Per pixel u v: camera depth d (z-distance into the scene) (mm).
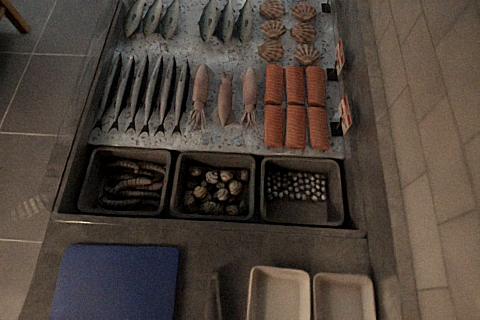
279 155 872
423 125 582
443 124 520
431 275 527
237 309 660
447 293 482
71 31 2167
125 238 717
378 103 745
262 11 1075
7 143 1790
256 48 1022
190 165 916
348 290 676
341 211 801
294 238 724
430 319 520
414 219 595
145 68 952
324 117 900
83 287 660
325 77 980
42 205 1642
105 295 655
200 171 875
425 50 584
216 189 876
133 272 676
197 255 704
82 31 2168
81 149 836
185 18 1073
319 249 715
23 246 1550
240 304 664
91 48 2103
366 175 757
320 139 857
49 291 665
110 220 733
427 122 569
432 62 560
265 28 1035
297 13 1068
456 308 461
